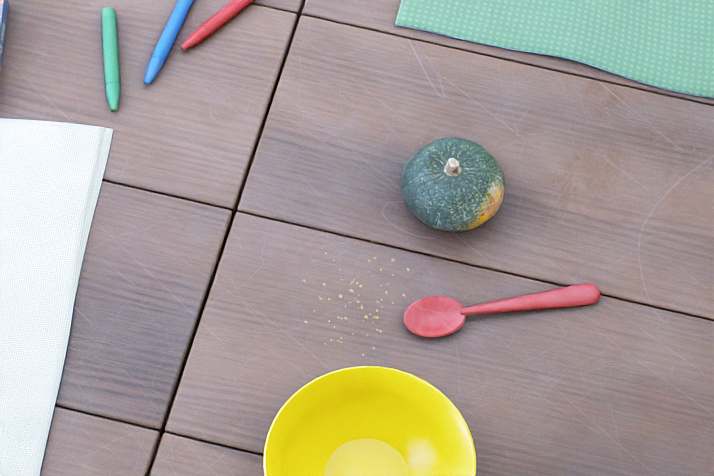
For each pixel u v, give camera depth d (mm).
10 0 1240
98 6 1240
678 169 1201
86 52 1224
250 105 1210
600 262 1168
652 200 1190
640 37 1243
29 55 1221
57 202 1170
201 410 1114
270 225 1171
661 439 1116
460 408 1120
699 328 1151
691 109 1222
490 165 1147
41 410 1107
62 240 1158
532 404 1123
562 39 1236
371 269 1160
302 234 1169
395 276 1159
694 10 1255
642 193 1192
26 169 1180
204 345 1133
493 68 1230
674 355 1142
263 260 1160
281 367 1128
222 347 1132
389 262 1163
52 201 1170
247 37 1234
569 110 1218
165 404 1114
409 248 1168
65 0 1241
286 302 1148
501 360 1136
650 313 1154
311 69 1224
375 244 1169
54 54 1222
